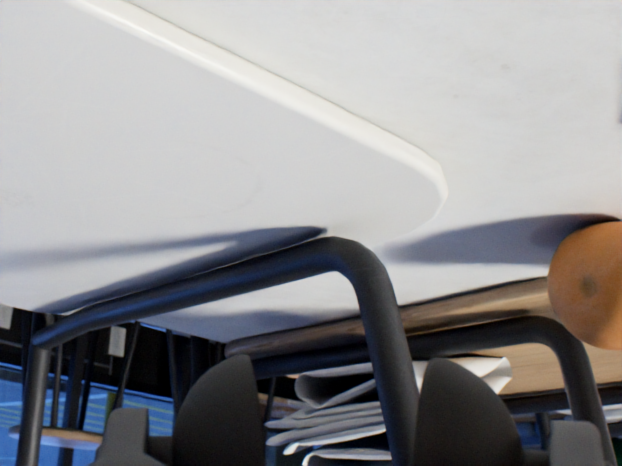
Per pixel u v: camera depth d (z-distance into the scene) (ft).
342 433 1.521
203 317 2.006
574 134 0.970
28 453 1.888
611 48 0.800
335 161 1.032
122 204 1.255
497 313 1.596
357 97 0.954
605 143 0.981
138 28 0.822
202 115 0.962
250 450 0.322
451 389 0.322
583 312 1.127
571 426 0.307
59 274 1.659
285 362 2.049
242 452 0.323
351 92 0.945
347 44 0.857
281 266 1.294
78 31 0.831
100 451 0.322
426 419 0.309
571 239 1.194
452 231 1.307
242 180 1.120
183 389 9.186
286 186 1.121
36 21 0.823
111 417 0.375
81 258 1.539
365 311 1.110
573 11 0.755
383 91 0.934
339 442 1.604
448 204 1.208
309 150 1.012
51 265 1.606
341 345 1.980
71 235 1.421
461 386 0.325
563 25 0.777
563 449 0.280
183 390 9.180
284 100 0.913
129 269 1.568
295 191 1.133
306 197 1.149
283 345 2.041
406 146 1.016
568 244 1.192
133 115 0.983
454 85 0.903
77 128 1.033
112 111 0.980
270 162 1.057
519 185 1.121
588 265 1.131
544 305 1.519
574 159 1.030
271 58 0.900
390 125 1.006
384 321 1.082
